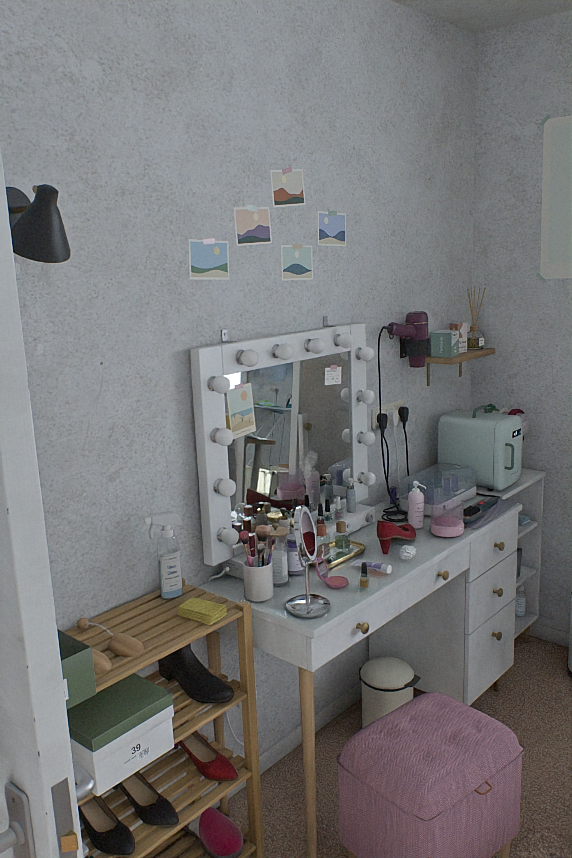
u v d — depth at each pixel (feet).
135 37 5.962
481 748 6.210
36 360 5.658
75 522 6.089
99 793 5.252
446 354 9.560
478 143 10.026
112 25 5.796
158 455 6.650
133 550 6.569
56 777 2.680
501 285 10.198
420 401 9.828
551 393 10.029
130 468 6.437
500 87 9.690
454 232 9.955
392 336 9.163
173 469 6.800
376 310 8.848
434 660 8.807
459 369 10.481
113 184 5.973
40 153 5.483
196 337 6.815
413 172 9.076
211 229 6.793
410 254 9.240
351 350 8.272
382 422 9.031
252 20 6.858
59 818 2.708
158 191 6.307
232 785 6.417
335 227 8.094
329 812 7.617
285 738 8.471
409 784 5.872
